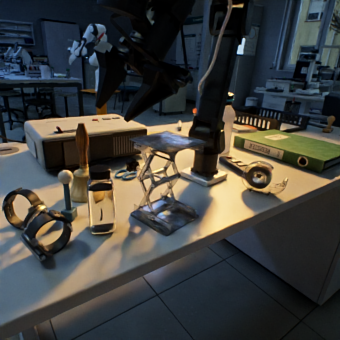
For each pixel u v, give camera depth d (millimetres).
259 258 1455
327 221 1116
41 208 450
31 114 4965
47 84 3242
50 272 374
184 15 379
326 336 1112
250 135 990
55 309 334
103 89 397
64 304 339
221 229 490
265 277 1407
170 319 1154
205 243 473
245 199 602
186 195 607
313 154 805
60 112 5256
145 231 473
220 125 626
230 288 1327
